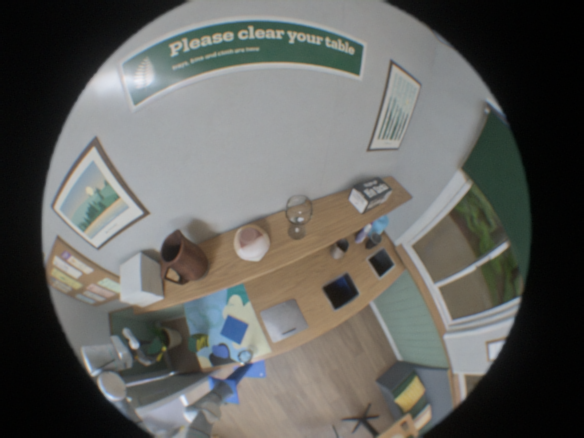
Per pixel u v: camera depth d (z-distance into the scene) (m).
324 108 0.331
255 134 0.332
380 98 0.327
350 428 0.498
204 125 0.251
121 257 0.356
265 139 0.356
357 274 0.921
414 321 0.853
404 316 0.990
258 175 0.448
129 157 0.185
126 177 0.211
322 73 0.232
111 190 0.192
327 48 0.163
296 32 0.118
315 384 1.039
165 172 0.281
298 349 1.320
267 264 0.501
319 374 1.117
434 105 0.295
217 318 0.761
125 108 0.098
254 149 0.368
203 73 0.147
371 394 0.820
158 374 0.679
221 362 0.595
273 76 0.216
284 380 1.086
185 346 1.213
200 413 0.205
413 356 0.800
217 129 0.275
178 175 0.311
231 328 0.725
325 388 0.992
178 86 0.143
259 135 0.339
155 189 0.295
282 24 0.094
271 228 0.582
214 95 0.204
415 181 0.664
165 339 1.039
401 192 0.725
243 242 0.476
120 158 0.167
